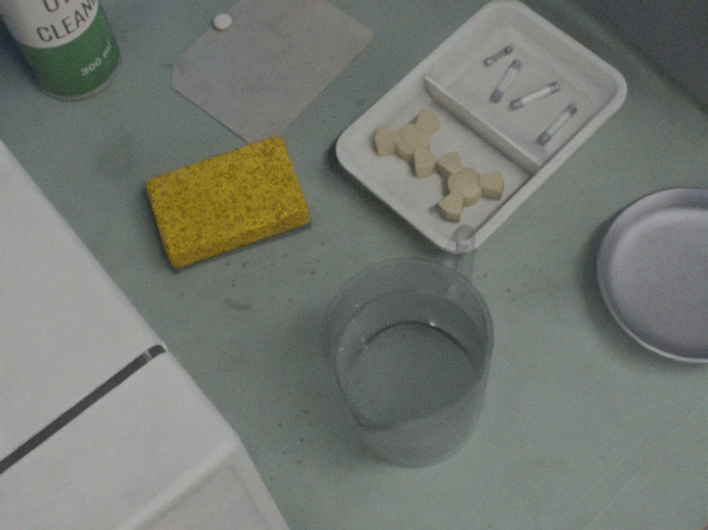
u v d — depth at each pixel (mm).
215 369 668
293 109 737
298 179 717
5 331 403
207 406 390
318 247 696
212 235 676
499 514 621
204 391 663
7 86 764
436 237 667
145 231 710
